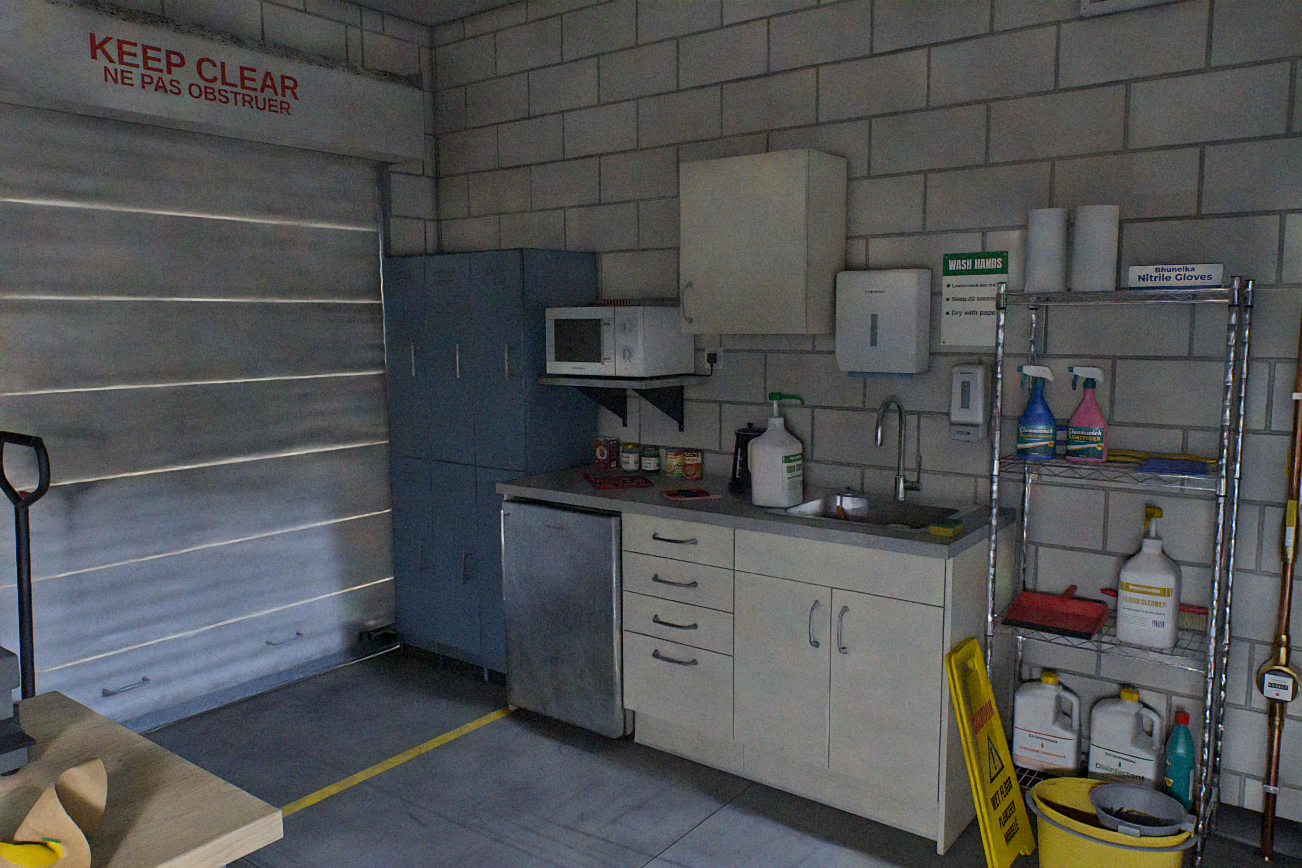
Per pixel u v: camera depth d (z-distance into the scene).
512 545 3.609
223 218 3.753
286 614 4.025
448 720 3.666
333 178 4.136
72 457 3.340
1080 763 3.047
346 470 4.239
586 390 3.819
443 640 4.173
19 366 3.200
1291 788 2.707
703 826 2.889
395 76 4.093
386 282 4.168
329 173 4.119
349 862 2.709
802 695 2.954
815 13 3.340
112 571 3.460
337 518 4.210
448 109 4.492
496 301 3.772
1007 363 3.063
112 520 3.453
